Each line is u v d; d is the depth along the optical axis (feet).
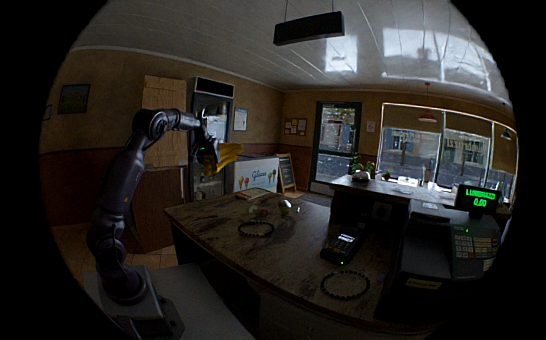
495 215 1.160
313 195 13.220
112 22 2.938
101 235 0.758
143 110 1.138
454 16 1.779
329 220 2.680
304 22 3.111
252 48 6.836
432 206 1.555
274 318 1.482
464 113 7.508
